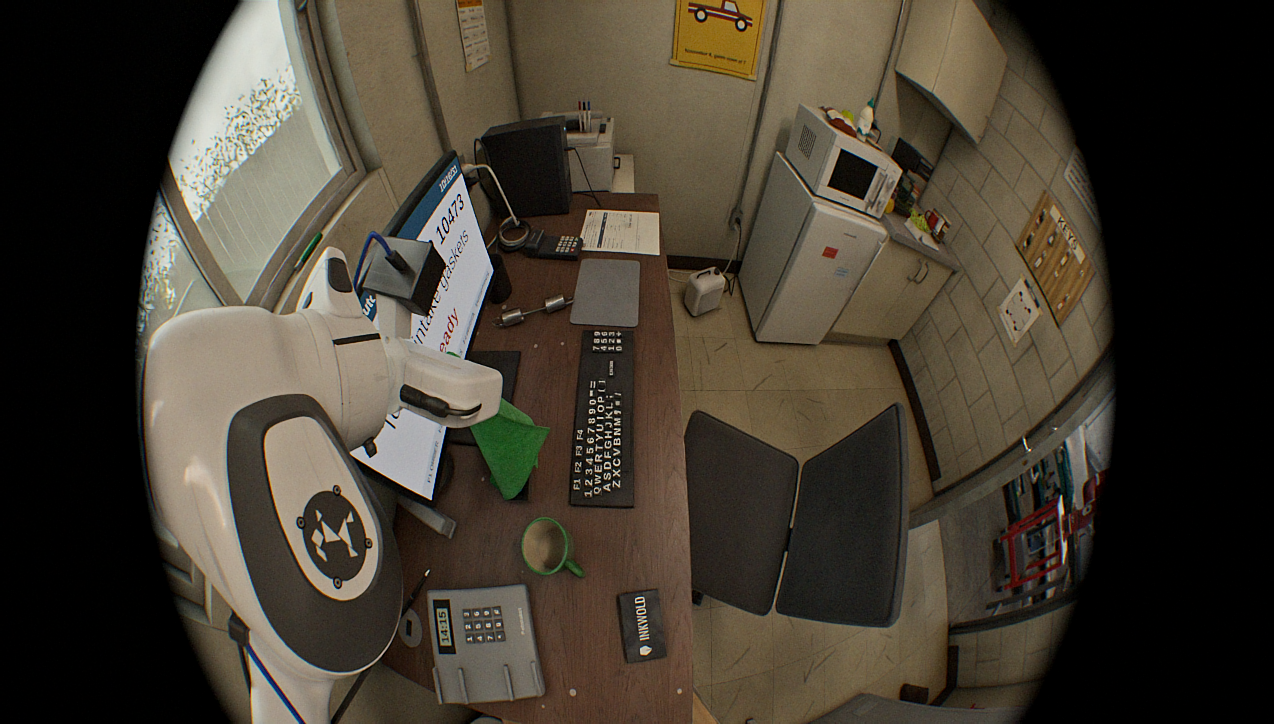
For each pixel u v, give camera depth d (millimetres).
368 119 330
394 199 475
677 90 1078
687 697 367
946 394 1097
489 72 773
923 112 750
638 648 404
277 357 67
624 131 1248
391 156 432
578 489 536
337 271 134
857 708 586
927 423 1261
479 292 605
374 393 142
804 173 1008
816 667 818
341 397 112
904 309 1293
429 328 422
